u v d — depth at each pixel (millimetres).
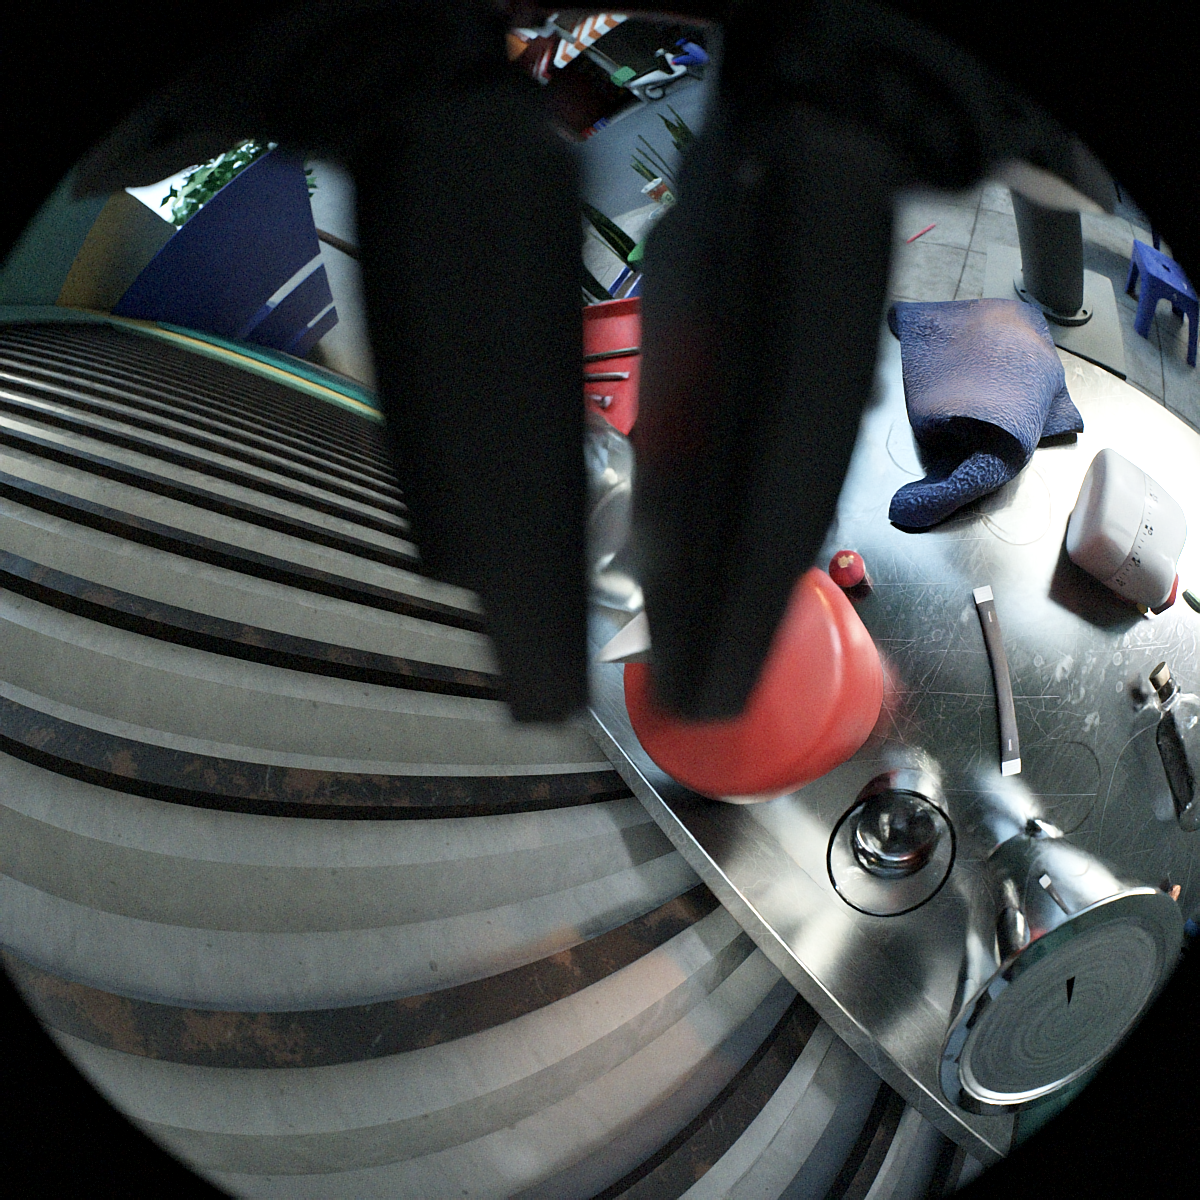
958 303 173
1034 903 54
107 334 527
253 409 721
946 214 630
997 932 61
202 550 244
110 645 130
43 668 84
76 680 104
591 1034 124
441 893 178
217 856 106
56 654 94
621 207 2532
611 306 472
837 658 133
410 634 372
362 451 951
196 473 348
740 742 149
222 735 176
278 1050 51
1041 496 141
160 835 91
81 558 147
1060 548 130
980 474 153
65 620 106
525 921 199
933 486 181
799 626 144
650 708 184
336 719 234
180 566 224
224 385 779
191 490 291
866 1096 94
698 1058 140
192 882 92
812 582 148
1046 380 113
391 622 365
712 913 237
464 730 303
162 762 108
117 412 280
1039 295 169
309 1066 52
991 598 162
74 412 209
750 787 146
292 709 213
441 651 394
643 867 292
